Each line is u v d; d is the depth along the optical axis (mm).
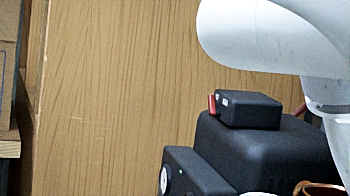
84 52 1352
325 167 1105
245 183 1084
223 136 1180
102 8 1343
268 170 1077
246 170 1081
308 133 1202
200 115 1306
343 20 387
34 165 1375
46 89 1347
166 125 1432
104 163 1413
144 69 1393
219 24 474
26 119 1621
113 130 1403
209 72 1433
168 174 1248
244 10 460
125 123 1407
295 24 435
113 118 1398
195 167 1187
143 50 1384
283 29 442
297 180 1096
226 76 1446
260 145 1086
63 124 1372
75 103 1369
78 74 1358
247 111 1162
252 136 1124
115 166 1421
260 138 1116
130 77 1389
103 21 1349
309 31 429
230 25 468
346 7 384
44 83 1344
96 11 1341
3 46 1372
